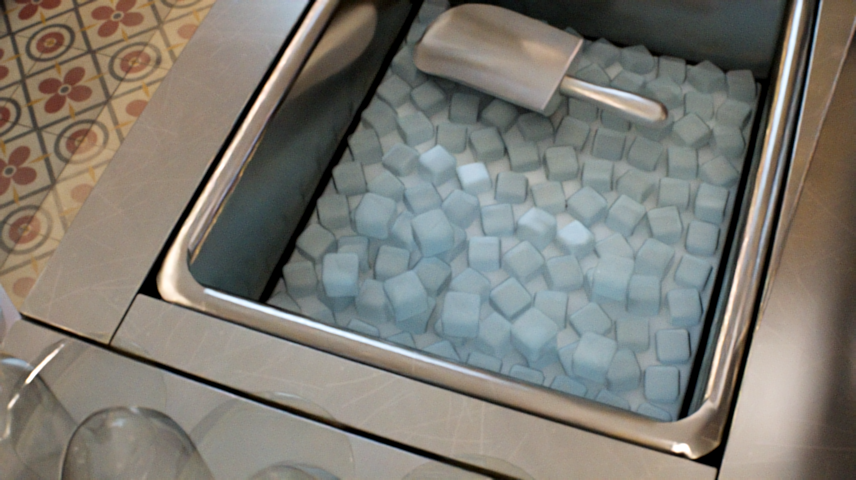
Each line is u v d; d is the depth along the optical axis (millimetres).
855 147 726
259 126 759
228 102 770
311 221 865
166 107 771
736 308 660
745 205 725
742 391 629
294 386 644
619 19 939
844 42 782
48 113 1997
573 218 857
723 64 936
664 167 881
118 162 745
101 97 2011
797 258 678
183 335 666
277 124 774
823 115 718
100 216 720
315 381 646
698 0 890
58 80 2043
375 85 953
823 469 598
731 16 891
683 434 616
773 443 610
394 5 945
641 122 848
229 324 669
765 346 645
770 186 710
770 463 603
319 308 821
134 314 676
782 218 696
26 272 1798
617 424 622
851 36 757
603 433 624
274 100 771
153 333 668
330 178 892
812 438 610
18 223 1856
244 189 749
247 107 772
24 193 1893
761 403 624
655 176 876
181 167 740
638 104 845
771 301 662
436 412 631
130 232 711
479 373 644
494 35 920
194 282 688
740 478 599
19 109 2007
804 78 770
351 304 822
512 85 903
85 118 1984
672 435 616
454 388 644
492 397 638
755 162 744
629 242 842
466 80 905
